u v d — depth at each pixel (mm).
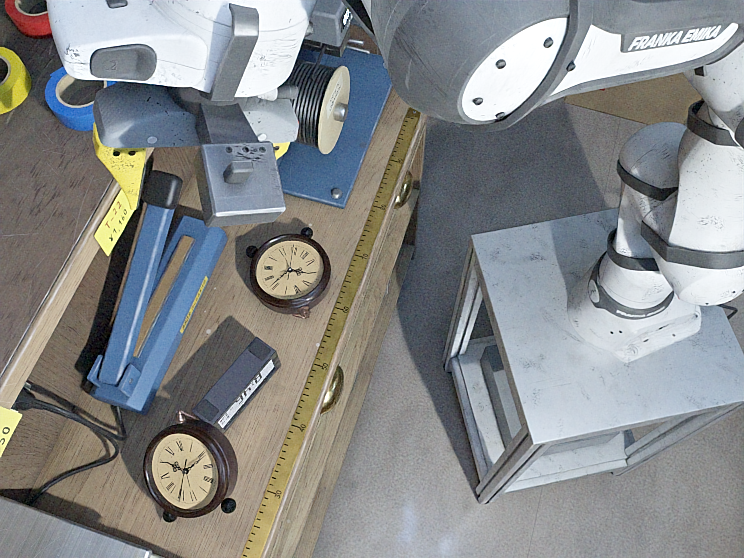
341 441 1738
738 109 575
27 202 554
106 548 862
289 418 1045
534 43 290
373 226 1183
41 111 592
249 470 1013
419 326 1963
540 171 2180
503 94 310
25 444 958
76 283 542
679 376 1155
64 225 544
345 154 1234
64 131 583
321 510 1668
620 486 1770
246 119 407
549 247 1261
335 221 1190
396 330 1959
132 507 993
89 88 602
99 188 558
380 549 1714
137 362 1035
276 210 391
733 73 568
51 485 1003
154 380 1042
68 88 592
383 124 1276
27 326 508
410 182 1348
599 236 1269
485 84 301
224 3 328
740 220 794
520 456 1212
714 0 359
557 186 2156
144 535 977
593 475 1783
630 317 1077
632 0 320
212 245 1131
